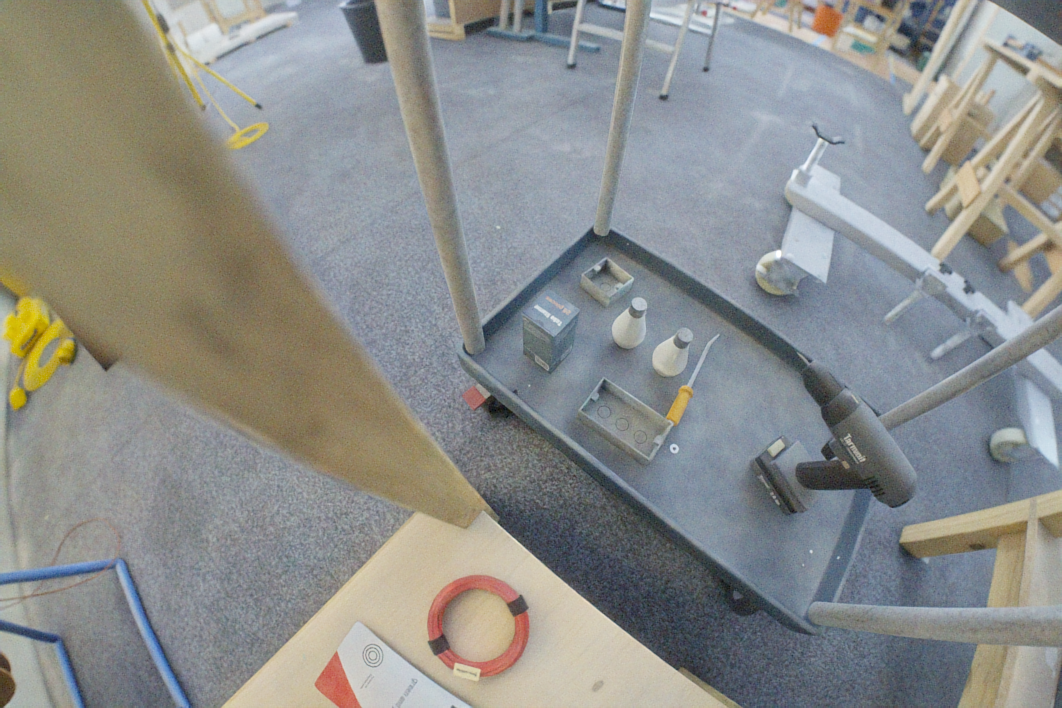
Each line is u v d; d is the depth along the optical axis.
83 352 0.858
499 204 1.050
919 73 2.736
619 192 1.072
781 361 0.618
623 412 0.581
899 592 0.503
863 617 0.285
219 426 0.732
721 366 0.618
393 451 0.167
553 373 0.621
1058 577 0.223
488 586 0.383
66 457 0.677
